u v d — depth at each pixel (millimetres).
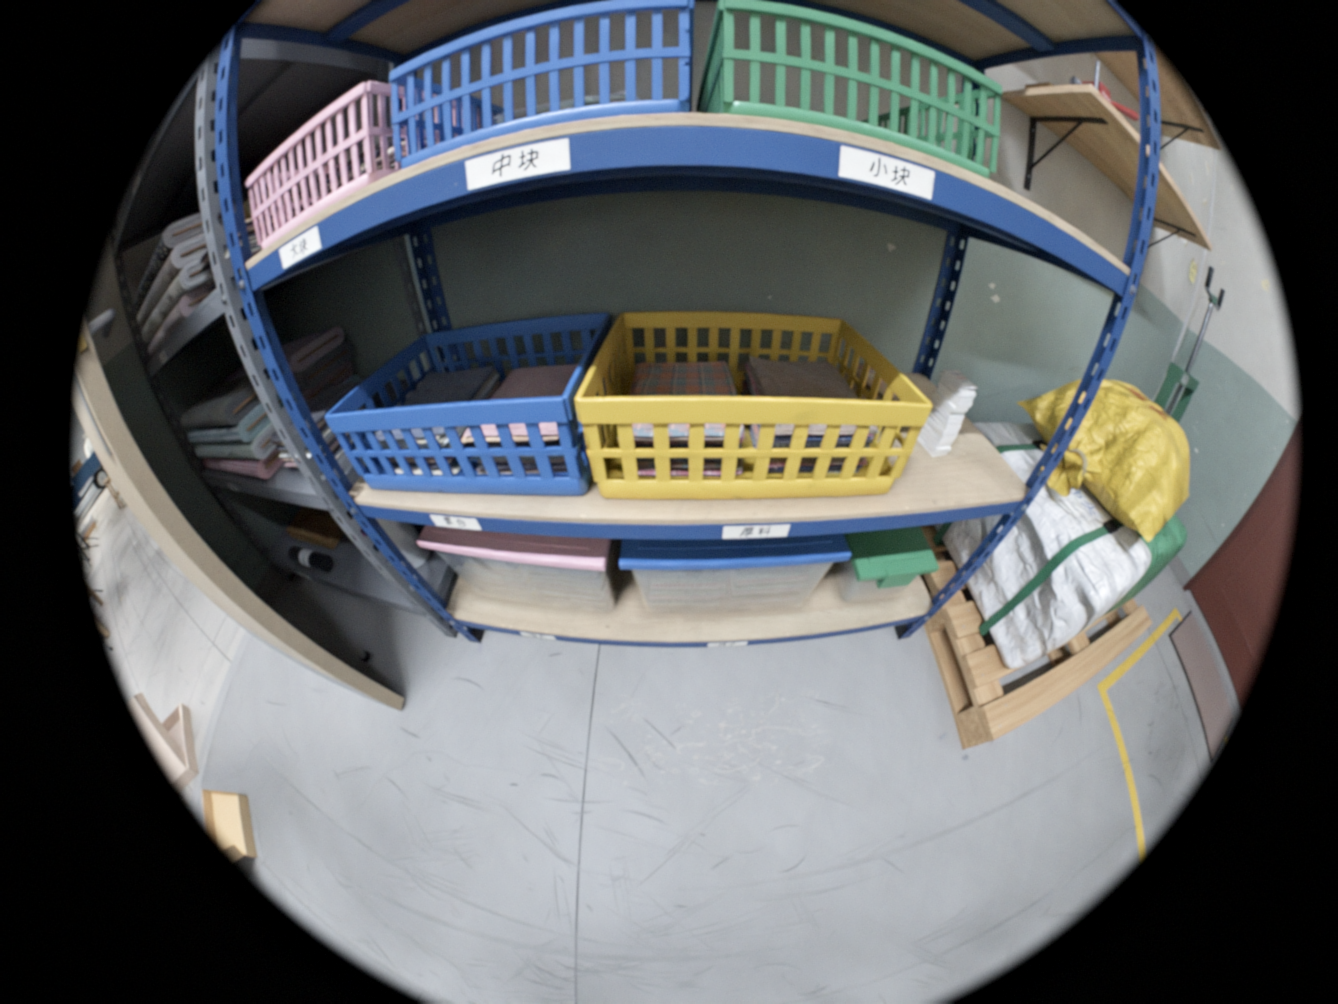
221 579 203
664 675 730
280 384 276
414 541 736
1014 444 652
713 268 644
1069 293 580
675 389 515
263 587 639
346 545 770
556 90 168
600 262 632
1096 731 338
